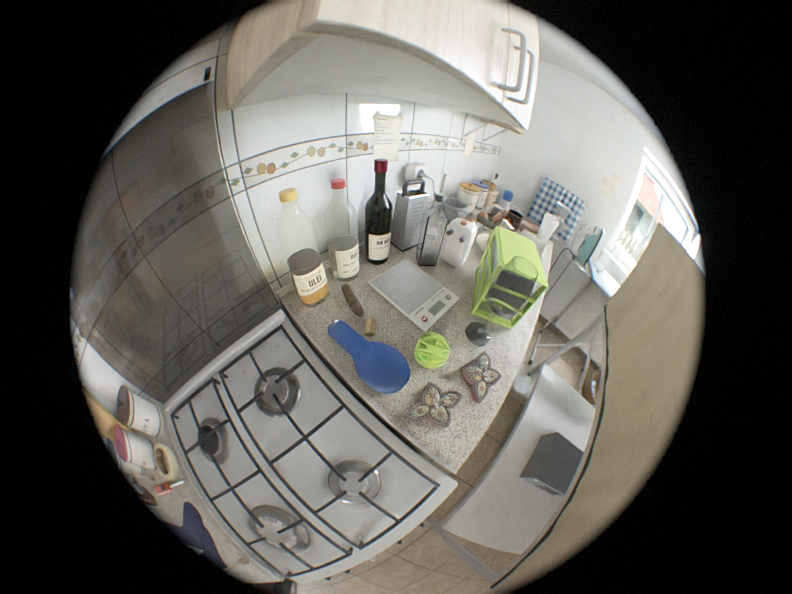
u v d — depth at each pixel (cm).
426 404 34.0
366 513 22.1
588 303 103.4
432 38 5.1
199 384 32.0
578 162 66.2
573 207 84.1
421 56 7.3
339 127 33.1
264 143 24.6
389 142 45.3
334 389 39.1
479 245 67.9
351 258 49.0
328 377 40.6
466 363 41.7
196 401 29.9
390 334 45.6
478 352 43.5
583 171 67.0
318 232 49.2
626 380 24.7
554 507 36.4
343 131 34.5
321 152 34.8
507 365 41.3
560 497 40.2
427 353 36.5
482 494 57.3
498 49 7.2
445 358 36.5
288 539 13.6
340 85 18.7
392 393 37.0
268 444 28.9
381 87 21.4
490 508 50.4
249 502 18.1
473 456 88.4
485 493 57.4
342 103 28.7
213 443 23.5
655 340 16.5
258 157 25.7
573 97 33.5
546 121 64.5
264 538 10.8
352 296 48.1
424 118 46.4
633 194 43.3
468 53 7.3
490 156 98.6
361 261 60.9
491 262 46.1
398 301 49.1
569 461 48.5
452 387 38.1
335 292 52.4
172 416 22.3
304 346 44.8
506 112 21.0
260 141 23.7
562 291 126.5
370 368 39.7
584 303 106.6
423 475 26.0
